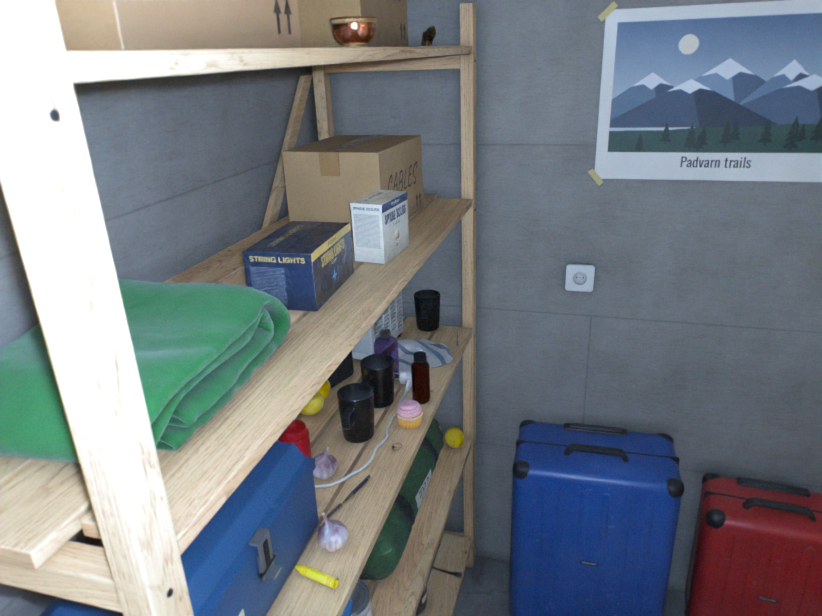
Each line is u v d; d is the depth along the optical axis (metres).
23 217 0.405
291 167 1.440
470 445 2.034
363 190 1.402
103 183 1.067
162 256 1.227
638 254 1.763
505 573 2.250
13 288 0.914
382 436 1.392
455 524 2.308
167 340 0.750
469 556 2.261
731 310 1.750
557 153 1.722
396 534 1.501
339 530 1.068
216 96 1.361
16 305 0.921
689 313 1.785
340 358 0.894
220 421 0.729
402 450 1.340
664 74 1.578
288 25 0.836
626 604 1.854
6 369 0.698
